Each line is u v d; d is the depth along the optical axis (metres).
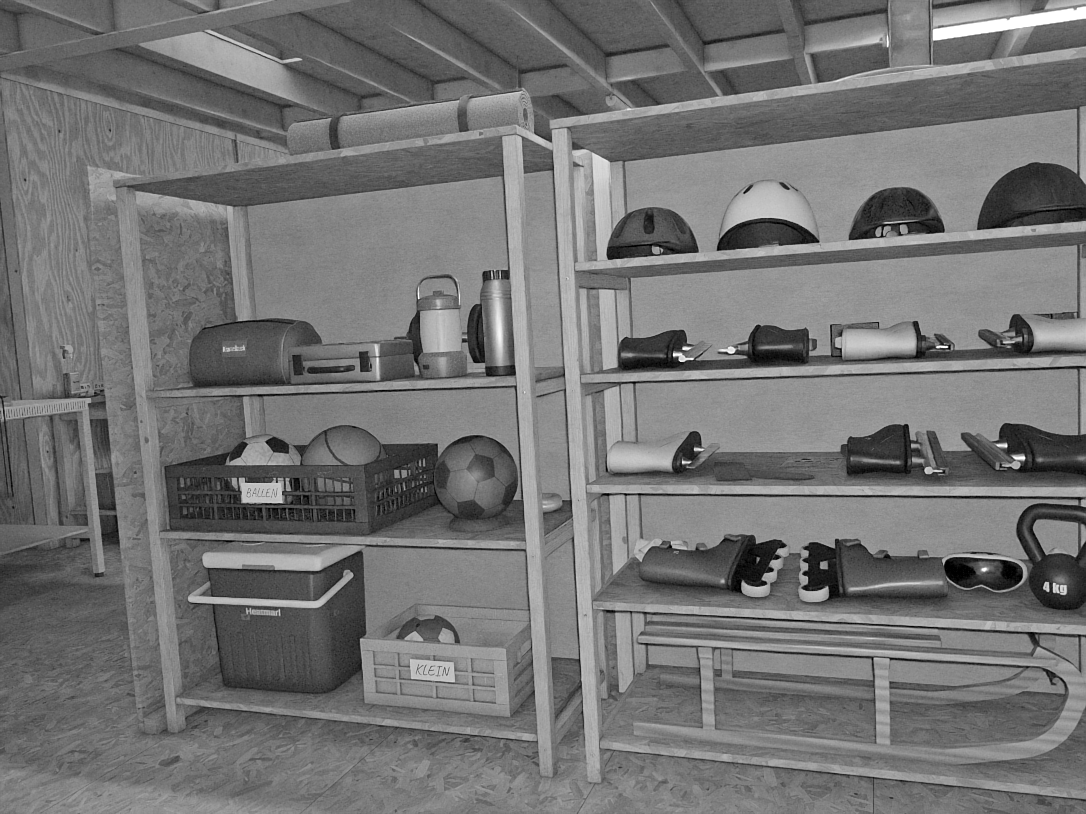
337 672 2.452
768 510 2.355
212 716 2.563
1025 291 2.107
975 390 2.164
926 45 3.156
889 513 2.257
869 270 2.214
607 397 2.493
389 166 2.265
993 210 1.807
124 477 2.431
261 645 2.449
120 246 2.436
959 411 2.180
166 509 2.572
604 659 2.520
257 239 2.783
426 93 5.957
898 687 2.183
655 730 2.056
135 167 5.501
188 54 4.728
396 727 2.423
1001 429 1.999
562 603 2.573
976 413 2.168
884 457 1.878
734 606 1.933
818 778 2.034
